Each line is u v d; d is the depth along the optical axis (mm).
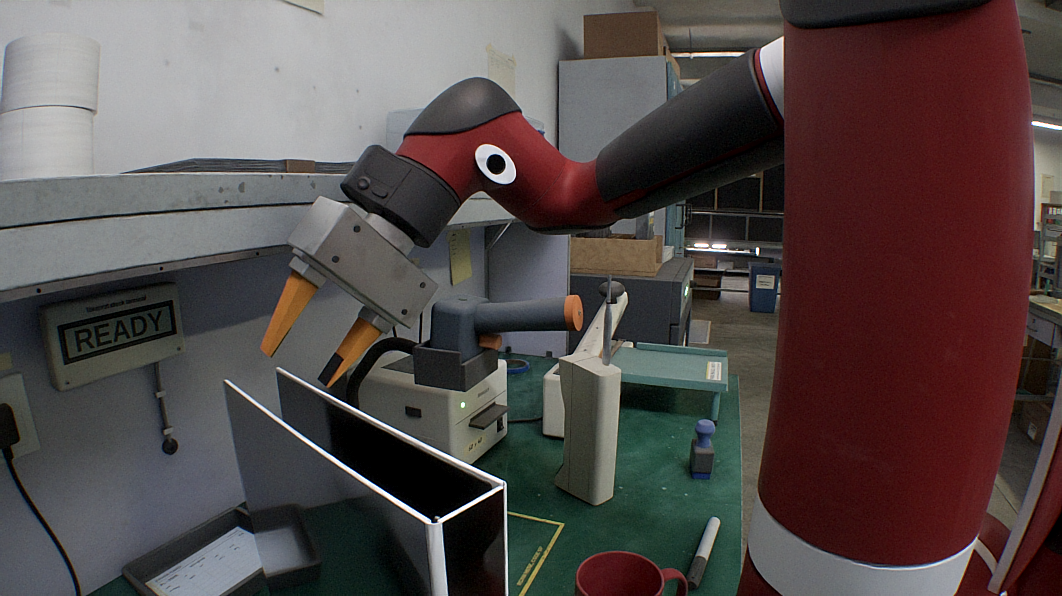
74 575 407
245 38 680
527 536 641
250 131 721
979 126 126
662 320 1355
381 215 467
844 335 161
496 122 481
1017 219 126
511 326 520
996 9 118
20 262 240
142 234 327
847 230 159
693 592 521
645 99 1901
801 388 179
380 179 460
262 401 721
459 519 223
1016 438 2177
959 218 132
